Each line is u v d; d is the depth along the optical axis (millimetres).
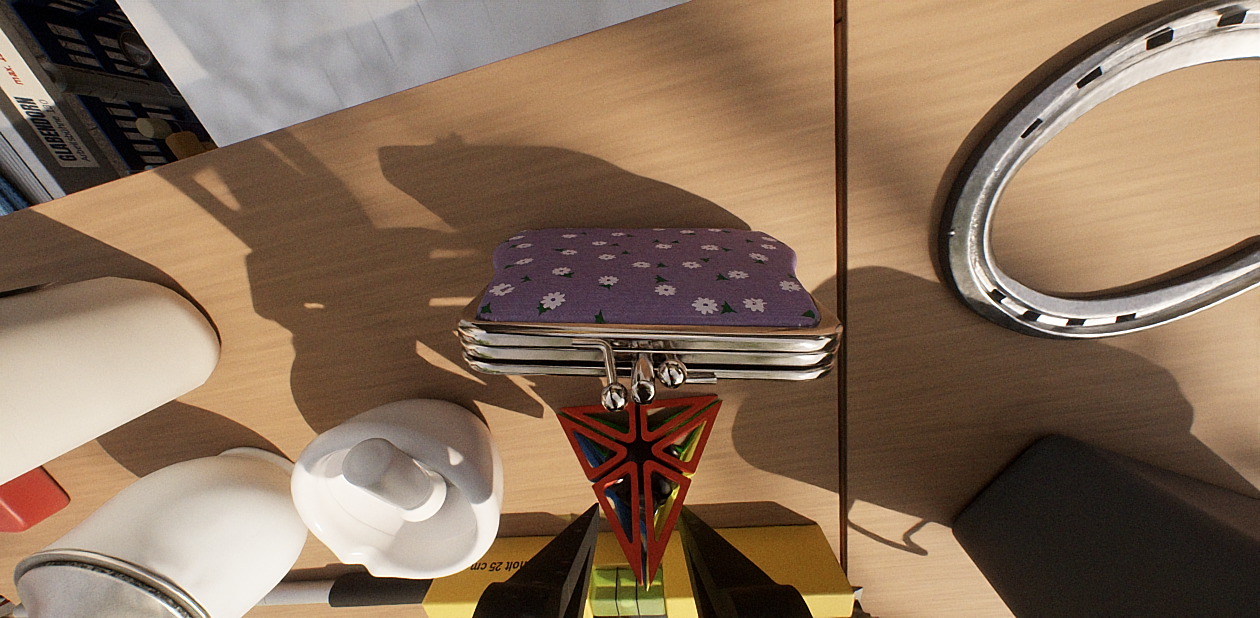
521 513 229
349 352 189
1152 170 138
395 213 159
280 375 197
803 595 185
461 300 174
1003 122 131
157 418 214
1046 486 174
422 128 145
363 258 168
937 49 127
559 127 143
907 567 231
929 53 128
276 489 200
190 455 224
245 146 152
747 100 136
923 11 123
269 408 206
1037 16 122
